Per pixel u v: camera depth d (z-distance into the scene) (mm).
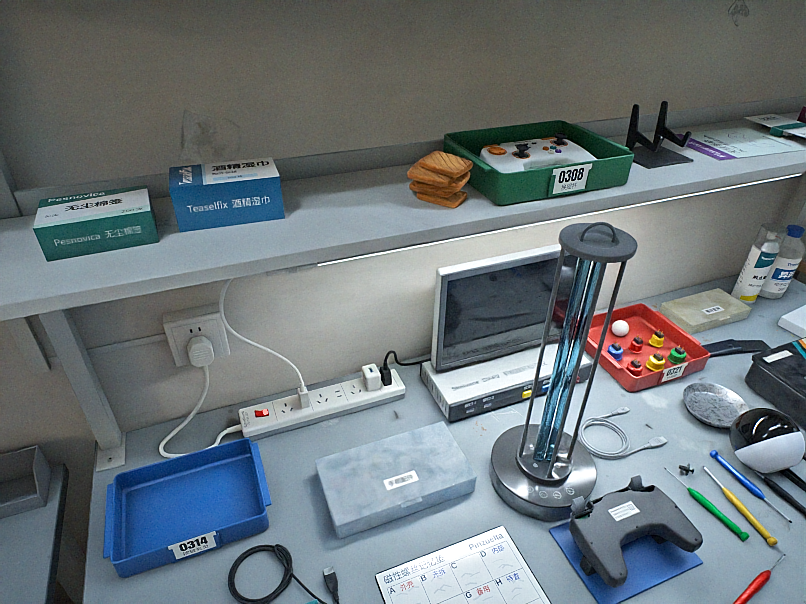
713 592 701
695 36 934
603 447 897
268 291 887
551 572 721
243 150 749
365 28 723
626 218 1117
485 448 892
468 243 993
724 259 1330
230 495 808
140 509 787
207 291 845
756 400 991
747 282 1226
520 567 724
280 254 575
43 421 860
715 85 1012
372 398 950
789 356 991
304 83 732
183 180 599
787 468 855
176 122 698
